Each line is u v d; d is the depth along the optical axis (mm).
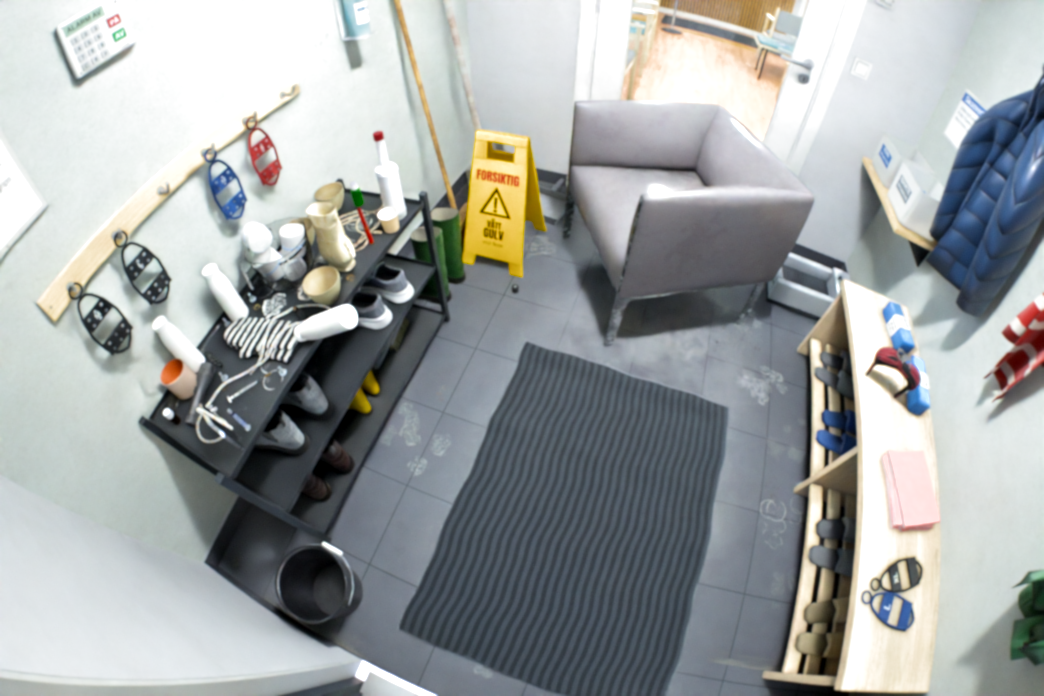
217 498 1187
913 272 1305
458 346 1739
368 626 1157
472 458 1483
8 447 474
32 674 172
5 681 134
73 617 324
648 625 1162
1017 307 708
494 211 1776
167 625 533
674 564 1266
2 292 426
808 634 995
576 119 1540
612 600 1211
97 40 414
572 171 1729
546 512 1374
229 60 759
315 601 1182
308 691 759
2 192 366
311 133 1152
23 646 192
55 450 599
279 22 835
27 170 407
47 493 576
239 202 950
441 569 1262
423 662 1104
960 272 903
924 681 613
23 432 512
